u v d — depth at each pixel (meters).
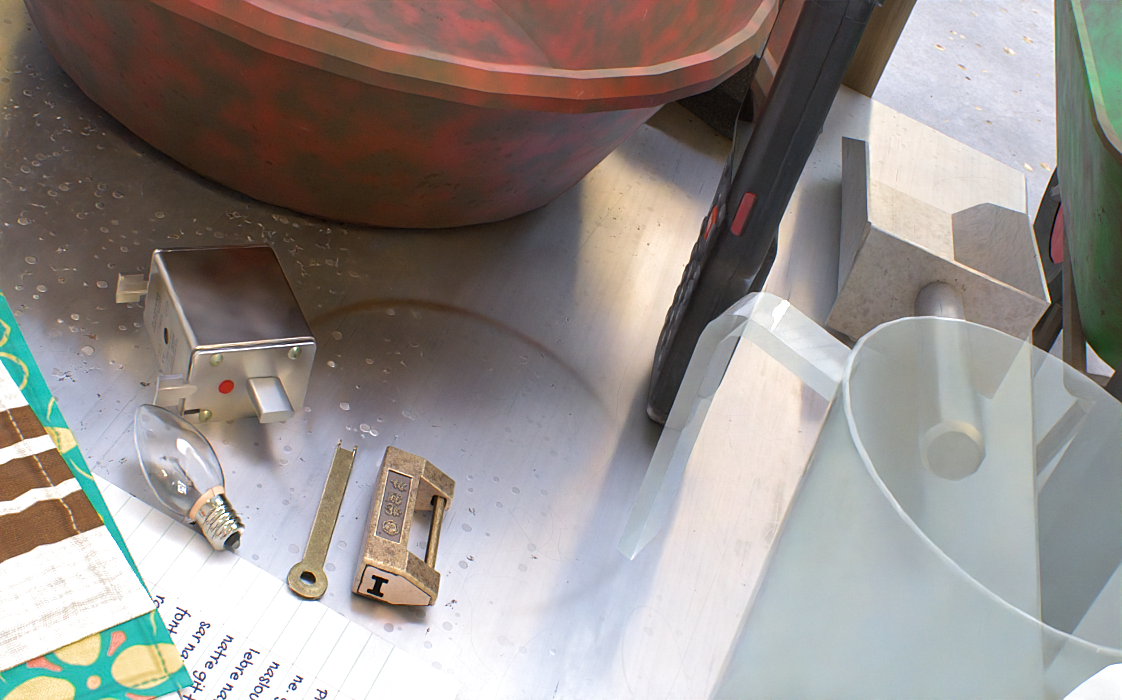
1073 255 1.819
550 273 0.620
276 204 0.584
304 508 0.474
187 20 0.493
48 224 0.532
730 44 0.575
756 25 0.597
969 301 0.640
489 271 0.606
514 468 0.523
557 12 0.767
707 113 0.768
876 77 0.870
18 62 0.599
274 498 0.473
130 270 0.529
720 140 0.762
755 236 0.504
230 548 0.452
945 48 3.273
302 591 0.446
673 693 0.471
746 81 0.737
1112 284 1.602
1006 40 3.446
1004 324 0.642
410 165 0.547
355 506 0.483
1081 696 0.244
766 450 0.582
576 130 0.560
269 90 0.511
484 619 0.466
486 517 0.500
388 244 0.595
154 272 0.496
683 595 0.506
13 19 0.620
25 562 0.415
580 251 0.640
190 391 0.475
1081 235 1.726
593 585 0.494
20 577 0.411
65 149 0.568
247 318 0.486
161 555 0.440
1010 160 2.946
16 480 0.435
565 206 0.663
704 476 0.557
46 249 0.522
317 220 0.590
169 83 0.529
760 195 0.496
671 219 0.687
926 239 0.756
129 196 0.560
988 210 0.768
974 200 0.815
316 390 0.517
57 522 0.429
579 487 0.528
